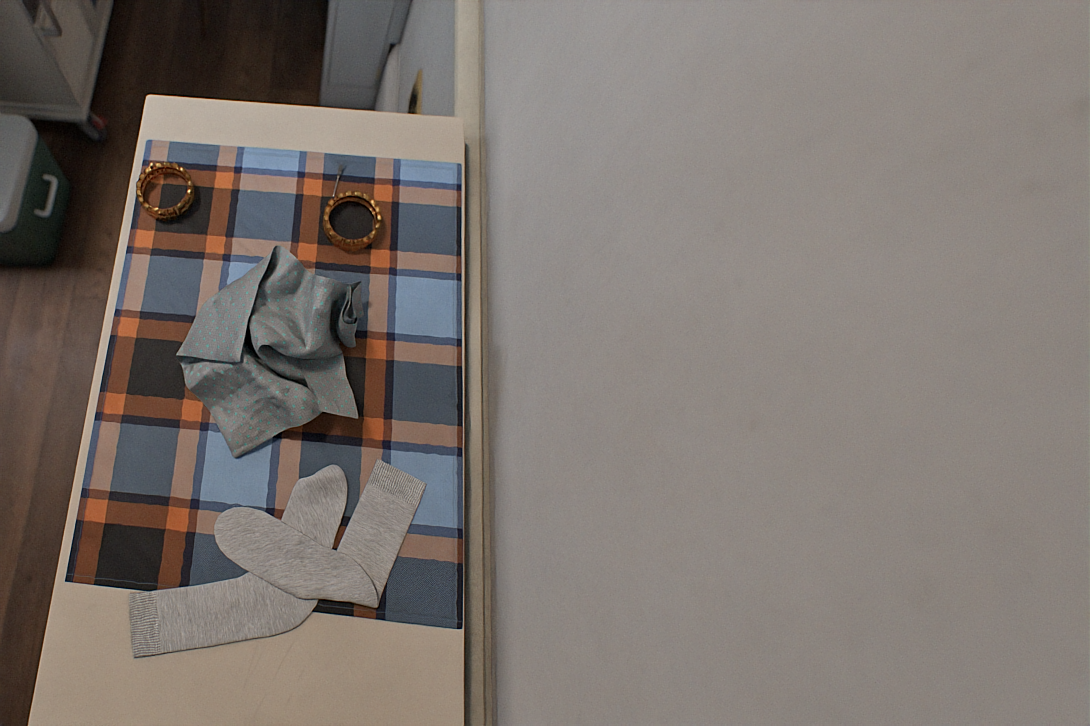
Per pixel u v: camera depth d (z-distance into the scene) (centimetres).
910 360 18.1
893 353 18.7
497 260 57.0
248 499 50.8
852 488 19.6
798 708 20.9
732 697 23.9
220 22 175.8
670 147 31.2
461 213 58.6
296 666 47.2
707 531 26.1
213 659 47.4
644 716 29.2
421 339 54.8
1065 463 14.3
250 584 48.6
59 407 142.5
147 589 48.9
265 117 62.3
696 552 26.6
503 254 55.5
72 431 140.7
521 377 48.5
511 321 51.9
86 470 51.8
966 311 16.7
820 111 22.2
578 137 42.1
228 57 172.0
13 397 143.3
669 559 28.4
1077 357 14.3
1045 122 15.3
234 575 49.1
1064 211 14.8
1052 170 15.1
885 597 18.3
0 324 148.9
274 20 175.8
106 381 54.1
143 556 49.7
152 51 173.0
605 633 33.2
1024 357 15.3
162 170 59.5
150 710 46.4
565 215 43.0
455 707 46.2
